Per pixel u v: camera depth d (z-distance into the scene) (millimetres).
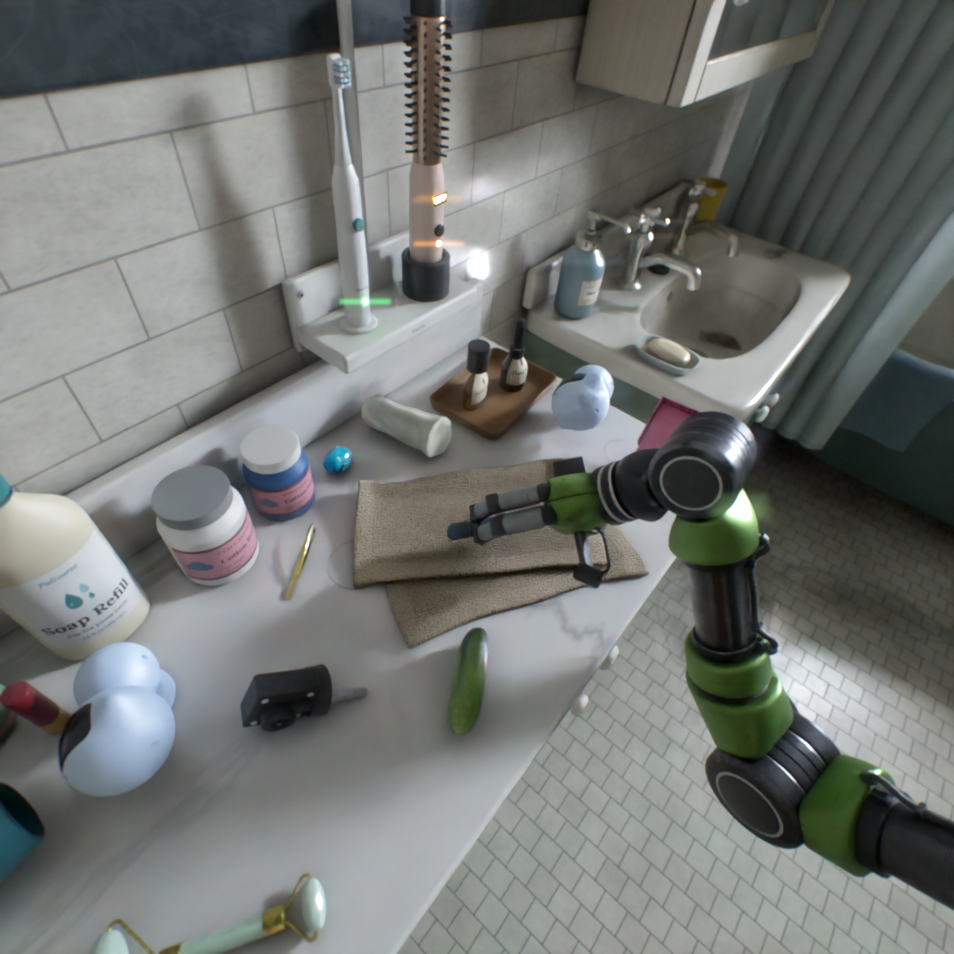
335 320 610
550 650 537
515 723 488
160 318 488
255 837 418
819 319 1027
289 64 460
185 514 486
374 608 554
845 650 1514
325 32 463
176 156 430
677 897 1115
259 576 568
